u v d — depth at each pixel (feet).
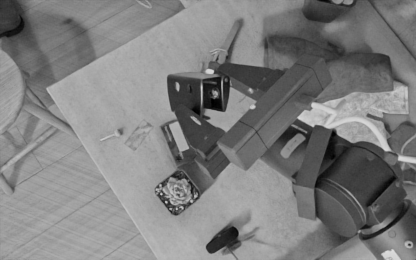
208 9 2.996
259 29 3.000
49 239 5.050
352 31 3.068
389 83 2.805
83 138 2.712
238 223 2.688
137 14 5.797
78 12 5.720
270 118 1.292
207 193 2.711
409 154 2.836
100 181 5.257
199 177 2.728
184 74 1.842
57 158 5.267
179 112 1.715
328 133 1.356
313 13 2.948
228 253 2.544
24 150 4.718
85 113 2.749
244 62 2.934
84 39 5.644
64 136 5.335
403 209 1.283
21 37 5.566
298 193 1.310
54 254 5.019
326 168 1.437
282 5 3.060
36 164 5.229
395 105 2.956
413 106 2.983
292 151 1.385
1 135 5.265
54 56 5.553
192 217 2.668
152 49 2.890
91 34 5.669
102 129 2.736
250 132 1.271
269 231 2.695
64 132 5.346
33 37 5.582
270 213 2.721
